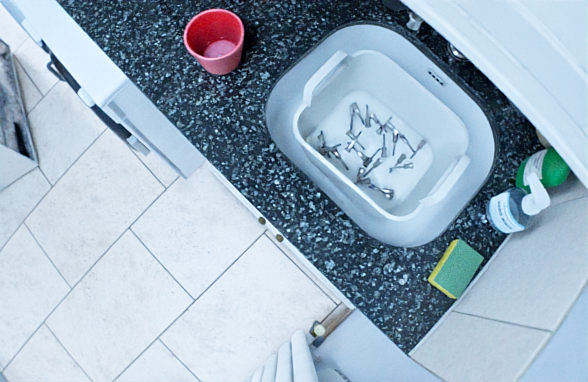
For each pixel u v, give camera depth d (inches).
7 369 60.66
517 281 22.50
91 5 32.58
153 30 31.97
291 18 32.04
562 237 21.09
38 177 66.47
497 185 29.81
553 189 27.64
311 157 35.47
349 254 29.03
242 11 32.18
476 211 29.49
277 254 64.41
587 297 15.22
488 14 14.90
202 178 66.32
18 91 67.20
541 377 14.08
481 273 28.58
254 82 31.10
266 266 64.12
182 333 62.39
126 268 64.00
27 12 35.14
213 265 64.12
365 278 28.76
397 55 36.20
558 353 14.28
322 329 48.96
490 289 25.17
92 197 65.87
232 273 63.94
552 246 21.52
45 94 69.19
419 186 36.09
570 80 13.68
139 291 63.41
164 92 31.02
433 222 35.62
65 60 34.01
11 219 65.24
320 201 29.63
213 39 31.06
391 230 37.41
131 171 66.56
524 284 21.38
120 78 33.58
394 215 34.54
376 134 38.75
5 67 65.21
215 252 64.45
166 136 48.67
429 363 24.13
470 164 36.25
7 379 60.32
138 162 66.80
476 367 18.92
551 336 15.47
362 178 38.08
